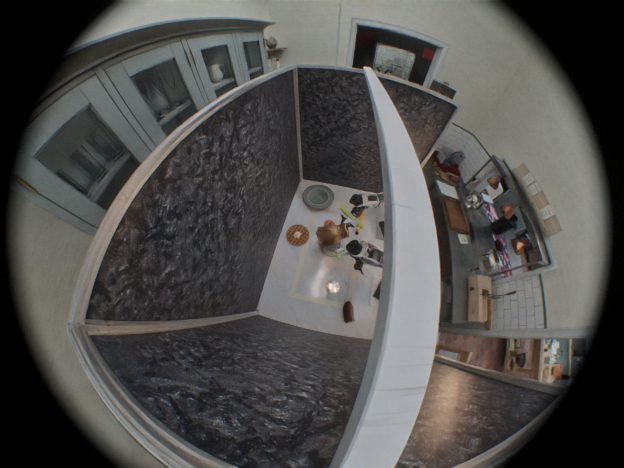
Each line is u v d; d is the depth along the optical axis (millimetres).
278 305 919
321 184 1342
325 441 88
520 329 412
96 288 99
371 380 52
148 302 203
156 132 366
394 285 70
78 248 243
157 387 84
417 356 53
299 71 554
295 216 1199
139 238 183
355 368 349
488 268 870
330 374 297
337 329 851
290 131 803
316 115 792
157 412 53
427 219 87
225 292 522
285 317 887
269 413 127
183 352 193
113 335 105
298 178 1284
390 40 1463
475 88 716
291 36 898
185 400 92
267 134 565
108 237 115
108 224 114
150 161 162
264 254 885
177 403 80
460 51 487
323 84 604
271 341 465
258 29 490
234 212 499
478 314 697
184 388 111
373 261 569
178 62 276
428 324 60
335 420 130
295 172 1145
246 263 670
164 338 199
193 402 95
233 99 290
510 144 659
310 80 594
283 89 542
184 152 240
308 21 721
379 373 51
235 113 342
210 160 324
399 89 512
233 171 433
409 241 80
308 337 649
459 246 1077
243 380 192
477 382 155
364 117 727
